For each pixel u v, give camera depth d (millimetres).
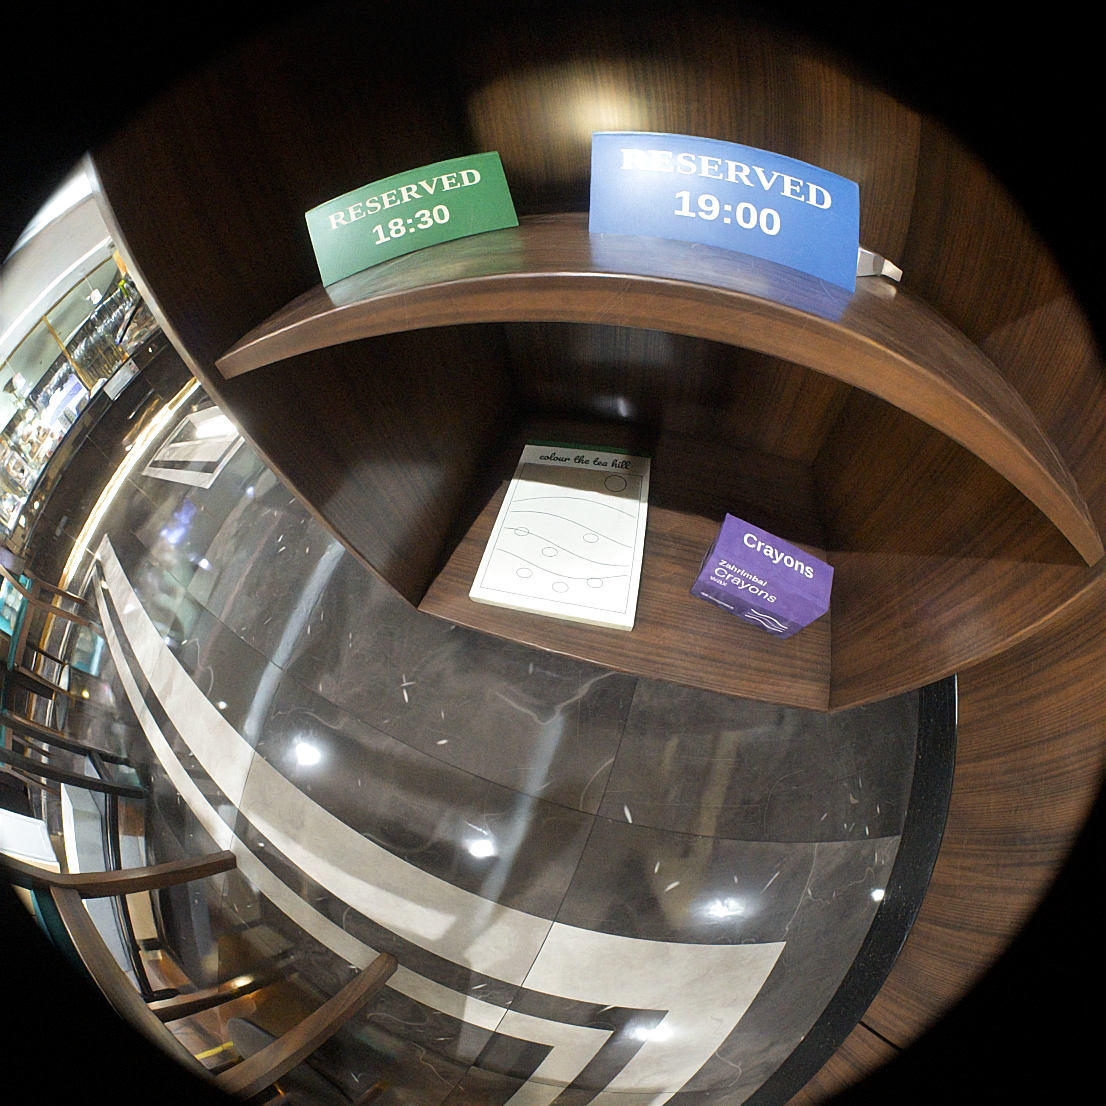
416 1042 164
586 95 130
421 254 134
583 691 473
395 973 259
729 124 113
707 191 79
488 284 84
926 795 225
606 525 472
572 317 88
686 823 359
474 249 114
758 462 518
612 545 455
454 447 467
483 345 456
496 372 519
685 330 79
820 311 58
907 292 121
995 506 100
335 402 255
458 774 435
